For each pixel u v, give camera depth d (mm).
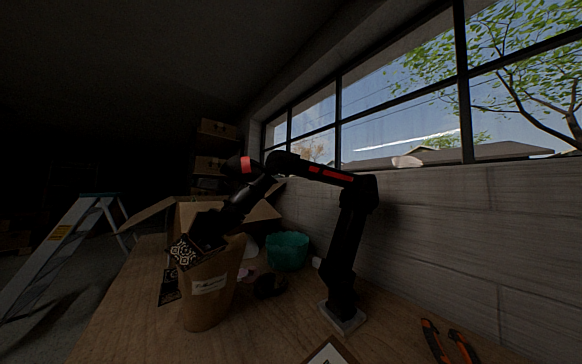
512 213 283
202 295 281
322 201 638
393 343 276
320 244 626
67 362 234
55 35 821
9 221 1730
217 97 1355
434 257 359
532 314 259
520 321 267
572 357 232
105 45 873
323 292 407
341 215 370
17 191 3620
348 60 735
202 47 871
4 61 1007
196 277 274
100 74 1105
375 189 338
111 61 986
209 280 282
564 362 236
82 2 668
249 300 372
